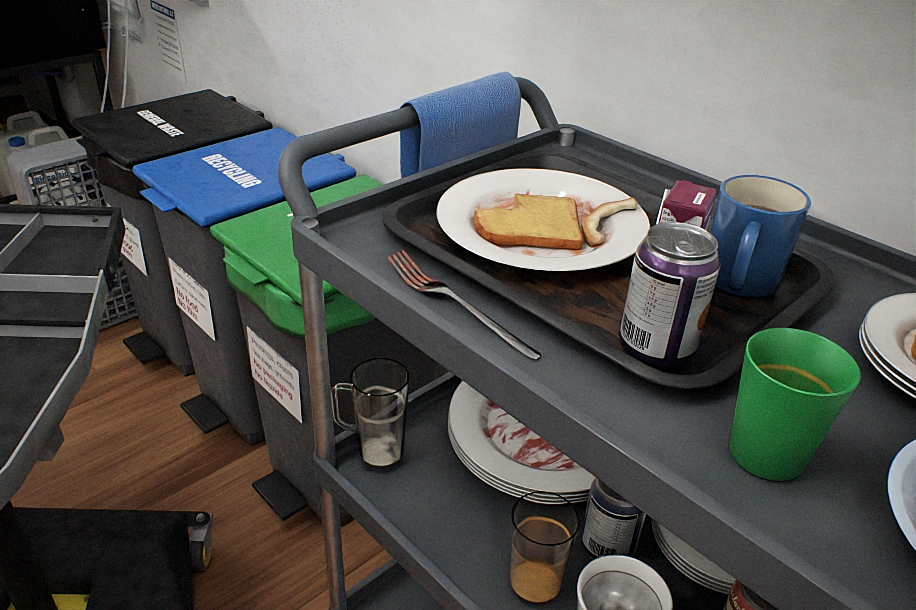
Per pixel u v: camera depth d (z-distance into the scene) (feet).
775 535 1.666
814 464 1.847
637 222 2.684
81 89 9.302
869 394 2.071
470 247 2.495
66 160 5.834
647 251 1.947
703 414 1.982
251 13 5.670
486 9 3.922
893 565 1.611
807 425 1.659
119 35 7.755
